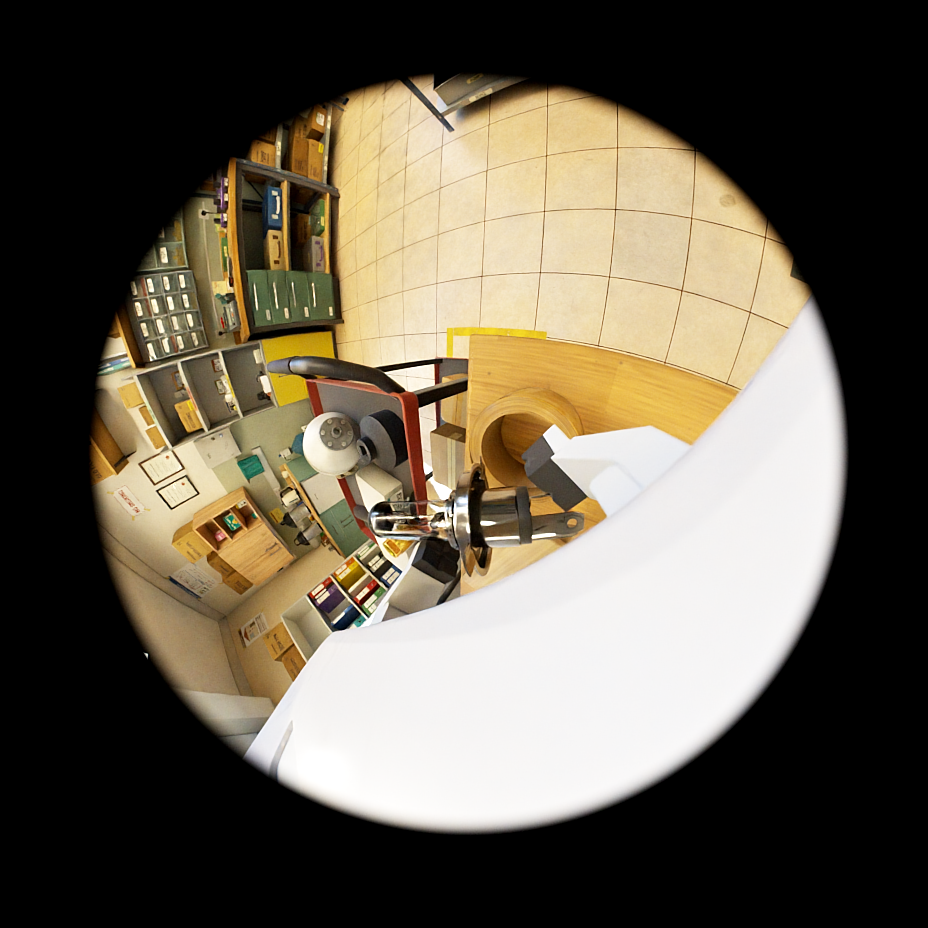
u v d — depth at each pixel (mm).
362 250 1018
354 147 538
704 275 327
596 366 137
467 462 264
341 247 1089
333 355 1669
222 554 1083
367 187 719
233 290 752
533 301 739
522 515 59
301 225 886
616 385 134
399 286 1035
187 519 909
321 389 478
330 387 438
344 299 1344
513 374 179
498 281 765
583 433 155
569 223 489
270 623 1341
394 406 324
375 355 1438
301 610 1497
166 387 631
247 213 578
